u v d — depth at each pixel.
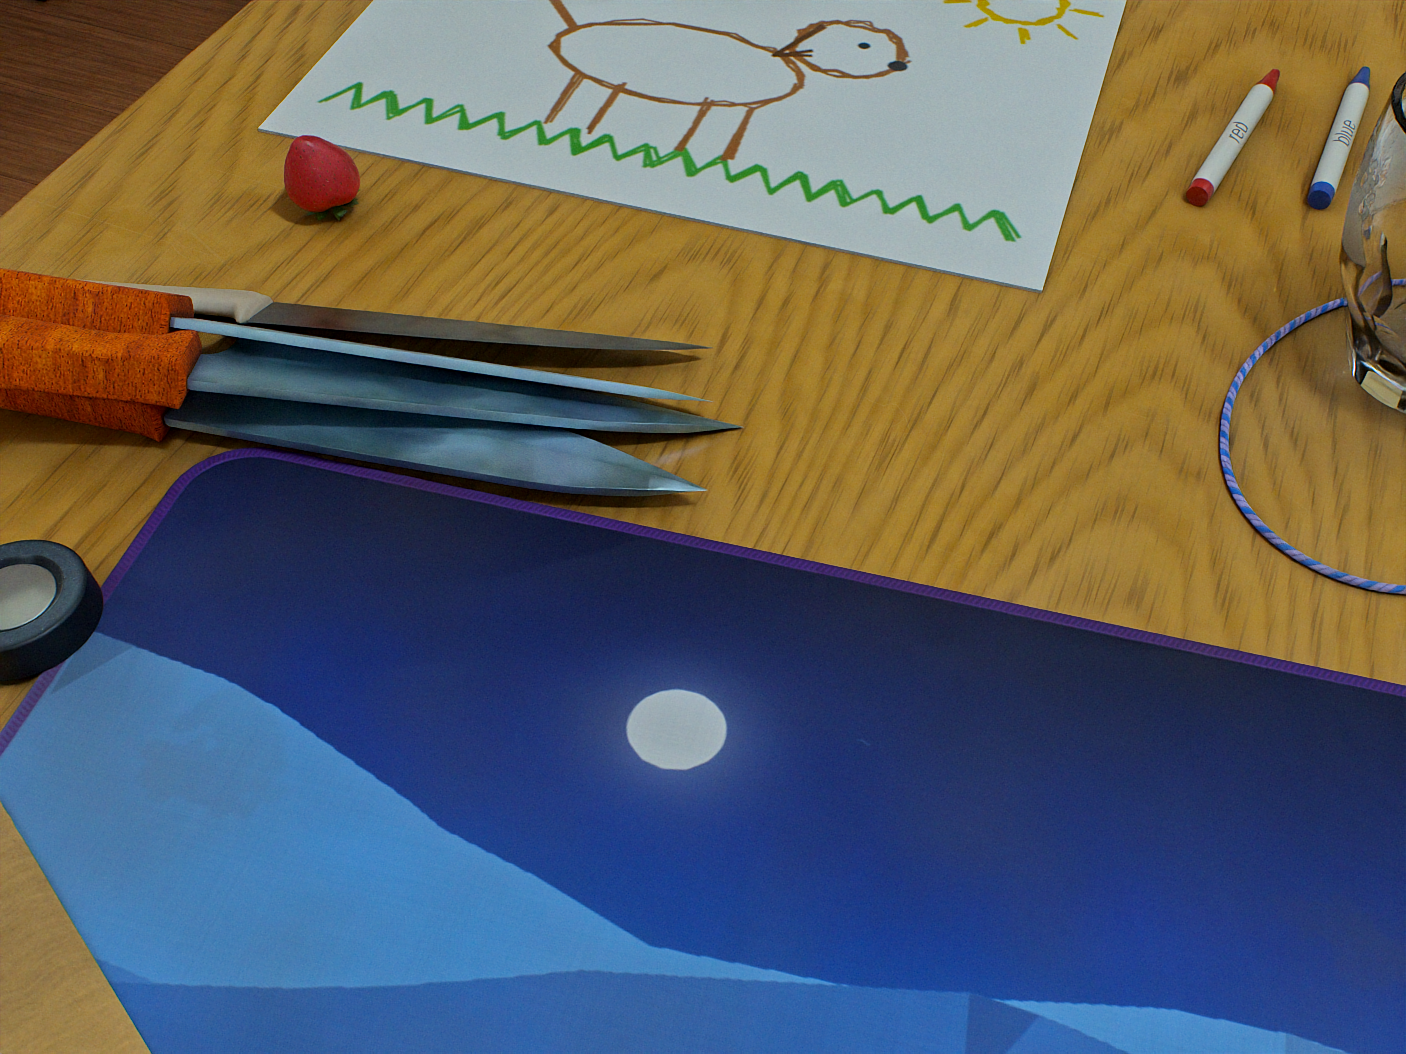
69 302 0.482
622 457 0.476
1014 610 0.447
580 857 0.392
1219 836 0.400
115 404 0.482
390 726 0.417
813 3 0.664
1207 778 0.411
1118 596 0.454
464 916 0.381
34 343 0.459
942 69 0.632
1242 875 0.392
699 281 0.544
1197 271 0.553
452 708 0.421
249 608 0.442
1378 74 0.639
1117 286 0.547
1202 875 0.392
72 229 0.556
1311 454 0.494
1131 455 0.492
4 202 1.832
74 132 1.926
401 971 0.371
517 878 0.388
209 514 0.465
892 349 0.523
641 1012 0.366
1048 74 0.631
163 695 0.422
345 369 0.489
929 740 0.417
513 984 0.370
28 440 0.488
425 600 0.445
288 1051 0.358
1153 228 0.569
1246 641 0.444
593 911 0.382
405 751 0.412
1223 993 0.371
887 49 0.641
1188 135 0.607
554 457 0.475
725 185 0.578
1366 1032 0.366
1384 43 0.654
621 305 0.535
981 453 0.492
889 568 0.460
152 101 0.609
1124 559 0.464
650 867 0.391
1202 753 0.416
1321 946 0.380
